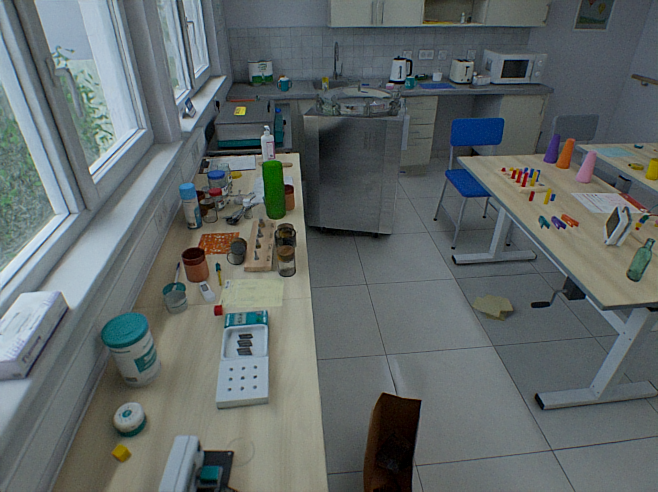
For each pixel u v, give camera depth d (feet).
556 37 12.817
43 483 2.632
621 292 4.555
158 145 5.982
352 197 9.360
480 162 7.937
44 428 2.497
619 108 14.136
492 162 7.934
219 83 9.791
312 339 3.852
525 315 7.713
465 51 12.833
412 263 9.208
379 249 9.708
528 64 11.837
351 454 5.465
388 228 9.605
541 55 11.717
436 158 14.694
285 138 8.683
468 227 10.528
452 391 6.297
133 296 4.361
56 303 2.784
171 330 3.969
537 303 5.165
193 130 6.783
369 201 9.322
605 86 13.841
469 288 8.428
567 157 7.529
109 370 3.551
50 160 3.542
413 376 6.556
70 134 3.616
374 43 12.495
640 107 13.224
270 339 3.858
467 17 12.205
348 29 12.214
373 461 5.244
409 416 5.248
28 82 3.170
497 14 11.369
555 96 13.913
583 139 9.973
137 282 4.494
